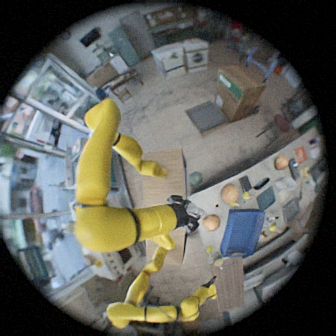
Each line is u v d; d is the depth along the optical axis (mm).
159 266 525
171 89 1998
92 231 92
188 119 1768
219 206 615
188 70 1841
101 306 547
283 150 457
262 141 1243
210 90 1691
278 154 479
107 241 100
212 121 1472
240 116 1304
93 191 145
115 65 2440
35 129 2575
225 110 1419
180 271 1378
